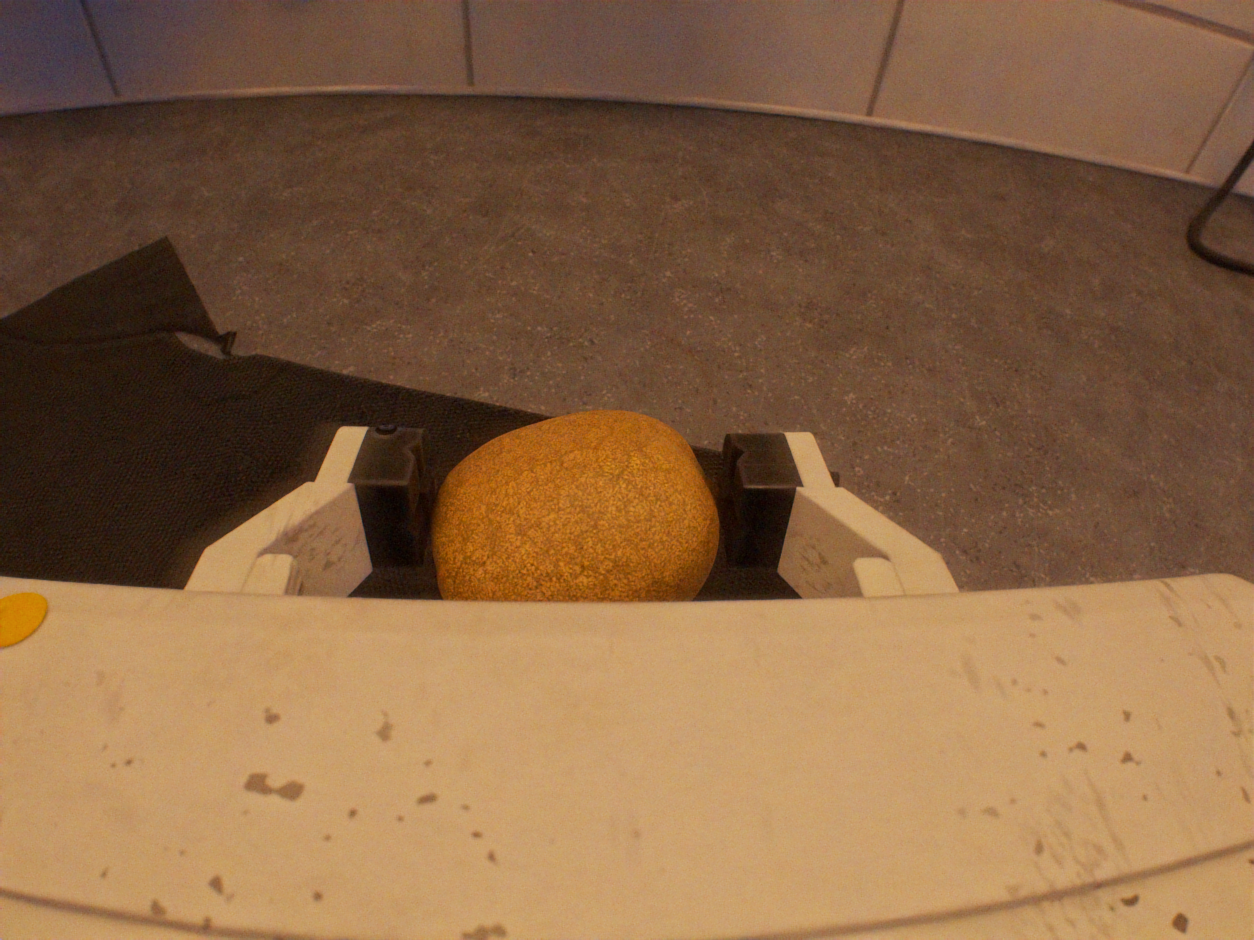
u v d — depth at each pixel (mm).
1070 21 314
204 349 244
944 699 73
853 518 109
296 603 79
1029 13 314
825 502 113
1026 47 328
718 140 343
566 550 107
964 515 227
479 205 300
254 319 254
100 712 63
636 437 120
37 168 307
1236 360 286
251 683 69
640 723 70
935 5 315
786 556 122
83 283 257
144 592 77
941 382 261
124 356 236
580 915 54
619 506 109
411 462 115
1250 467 250
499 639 76
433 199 301
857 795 64
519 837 59
